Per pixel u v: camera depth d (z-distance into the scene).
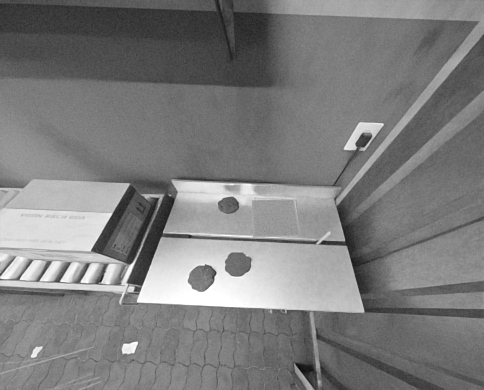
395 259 0.469
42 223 0.447
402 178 0.485
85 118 0.478
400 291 0.455
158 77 0.383
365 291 0.587
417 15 0.288
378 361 0.539
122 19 0.306
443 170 0.359
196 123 0.476
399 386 0.438
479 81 0.306
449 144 0.370
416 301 0.428
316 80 0.375
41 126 0.506
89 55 0.353
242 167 0.621
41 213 0.464
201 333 1.062
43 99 0.436
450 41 0.313
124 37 0.327
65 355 0.992
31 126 0.508
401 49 0.325
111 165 0.641
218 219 0.646
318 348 0.962
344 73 0.362
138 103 0.435
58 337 1.037
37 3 0.294
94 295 1.166
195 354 1.006
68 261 0.540
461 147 0.329
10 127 0.514
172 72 0.373
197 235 0.620
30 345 1.014
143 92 0.411
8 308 1.114
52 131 0.520
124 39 0.329
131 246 0.546
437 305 0.379
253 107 0.431
